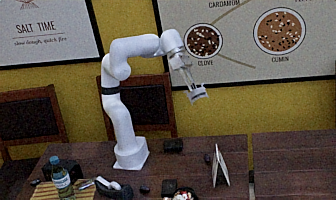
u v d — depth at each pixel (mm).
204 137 2008
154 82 2390
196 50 2353
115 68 1697
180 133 2681
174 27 2301
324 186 1624
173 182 1739
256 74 2380
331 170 1691
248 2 2179
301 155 1794
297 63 2315
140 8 2294
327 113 2471
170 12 2261
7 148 2657
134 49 1690
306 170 1715
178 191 1591
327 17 2165
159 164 1891
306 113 2490
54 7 2333
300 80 2360
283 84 2413
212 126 2622
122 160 1876
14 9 2370
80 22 2358
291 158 1788
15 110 2517
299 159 1775
